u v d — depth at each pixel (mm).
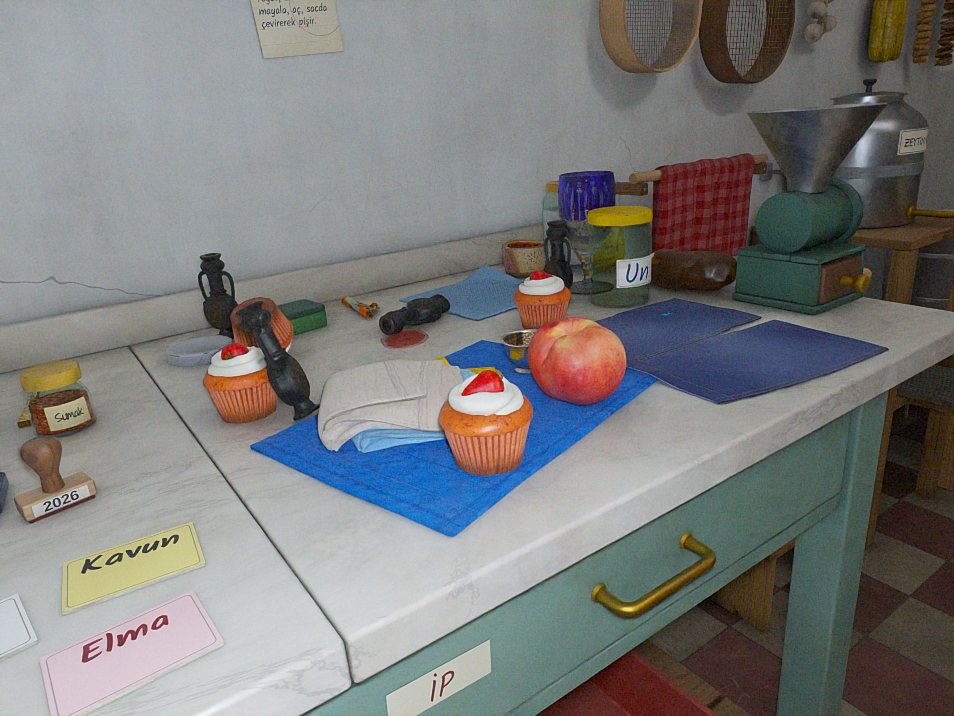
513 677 512
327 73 1044
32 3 819
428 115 1161
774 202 878
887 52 1819
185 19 917
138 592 430
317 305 969
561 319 641
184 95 938
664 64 1381
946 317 820
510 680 511
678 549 603
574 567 523
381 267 1155
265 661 366
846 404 664
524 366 727
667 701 988
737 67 1595
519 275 1169
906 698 1301
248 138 1001
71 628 402
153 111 921
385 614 394
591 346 596
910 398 1651
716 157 1630
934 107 2205
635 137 1458
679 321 869
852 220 899
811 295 858
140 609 414
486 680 495
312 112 1046
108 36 871
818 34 1629
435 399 610
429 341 876
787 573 1664
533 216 1348
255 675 357
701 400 644
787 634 895
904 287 1497
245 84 980
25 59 828
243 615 402
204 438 643
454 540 458
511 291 1079
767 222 893
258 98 995
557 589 517
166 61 916
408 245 1200
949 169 2379
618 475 524
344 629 385
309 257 1099
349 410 594
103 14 863
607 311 948
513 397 522
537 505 492
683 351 765
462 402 511
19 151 847
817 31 1624
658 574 594
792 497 706
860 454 759
